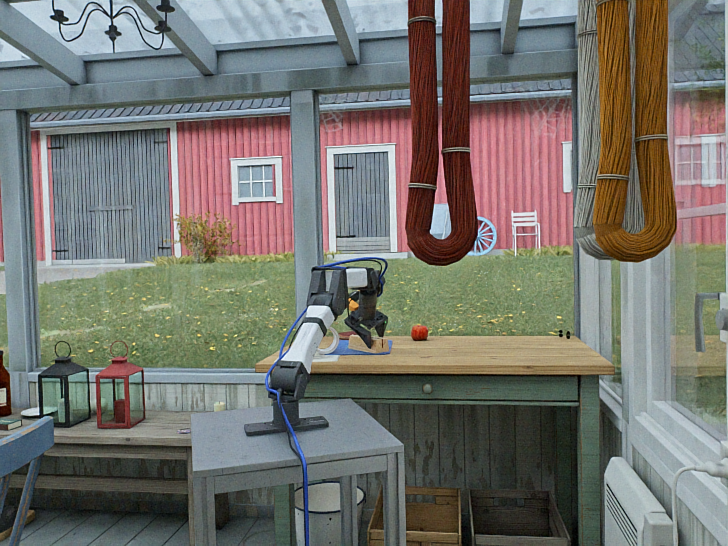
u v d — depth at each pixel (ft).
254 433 4.670
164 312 25.718
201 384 8.336
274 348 19.609
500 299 24.856
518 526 7.326
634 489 4.723
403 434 7.936
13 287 8.700
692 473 3.954
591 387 5.739
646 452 4.920
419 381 6.008
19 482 8.012
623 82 2.466
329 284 5.576
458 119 2.629
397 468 4.366
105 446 7.312
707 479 3.828
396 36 7.848
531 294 25.773
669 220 2.448
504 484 7.763
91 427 7.589
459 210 2.644
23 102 8.546
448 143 2.647
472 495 7.386
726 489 3.583
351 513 5.681
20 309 8.697
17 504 8.830
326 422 4.859
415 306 24.653
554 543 6.096
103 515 8.442
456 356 6.261
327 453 4.216
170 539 7.682
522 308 23.292
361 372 5.953
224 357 18.635
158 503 8.491
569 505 7.271
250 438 4.599
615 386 6.983
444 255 2.661
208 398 8.329
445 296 25.897
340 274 5.427
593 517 5.783
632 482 4.841
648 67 2.447
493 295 25.789
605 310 7.182
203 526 3.998
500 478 7.767
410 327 21.297
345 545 5.655
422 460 7.912
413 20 2.640
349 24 7.244
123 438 7.157
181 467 8.430
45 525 8.173
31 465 4.008
